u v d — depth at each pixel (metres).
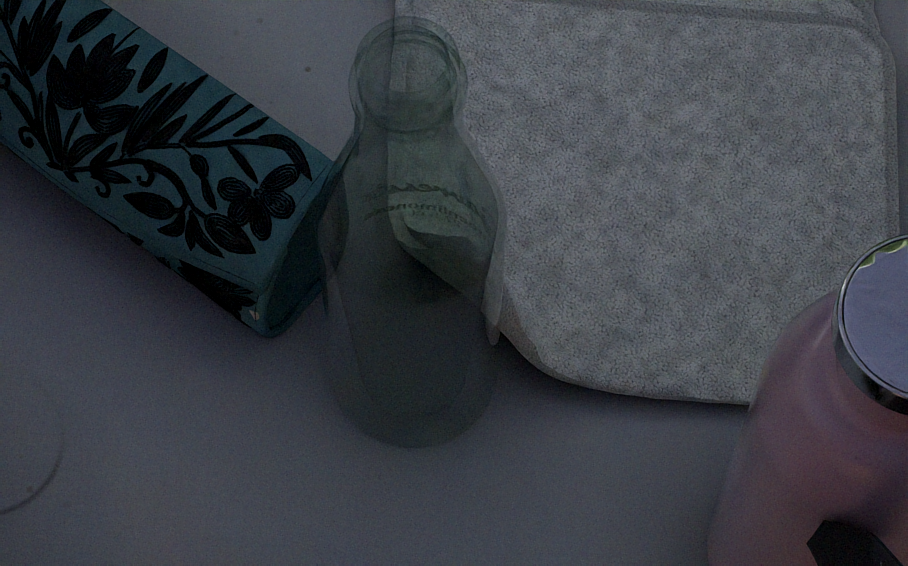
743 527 0.670
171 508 0.744
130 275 0.777
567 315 0.765
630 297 0.769
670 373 0.756
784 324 0.766
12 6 0.748
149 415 0.757
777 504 0.631
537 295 0.768
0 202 0.788
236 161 0.721
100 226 0.785
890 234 0.780
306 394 0.761
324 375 0.763
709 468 0.752
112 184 0.745
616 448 0.755
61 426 0.754
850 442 0.592
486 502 0.746
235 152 0.721
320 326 0.771
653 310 0.767
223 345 0.767
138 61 0.735
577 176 0.787
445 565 0.737
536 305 0.766
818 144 0.794
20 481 0.746
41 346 0.766
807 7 0.819
